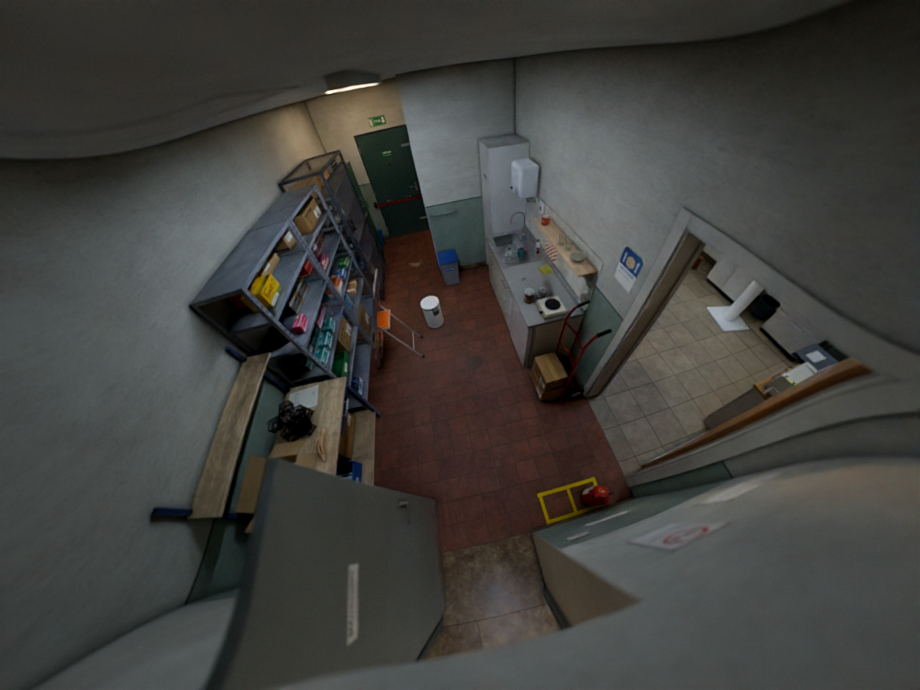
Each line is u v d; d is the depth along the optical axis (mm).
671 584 362
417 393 2944
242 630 376
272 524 528
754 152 722
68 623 694
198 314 1392
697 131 904
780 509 466
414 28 333
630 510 1385
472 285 4115
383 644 778
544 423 2552
